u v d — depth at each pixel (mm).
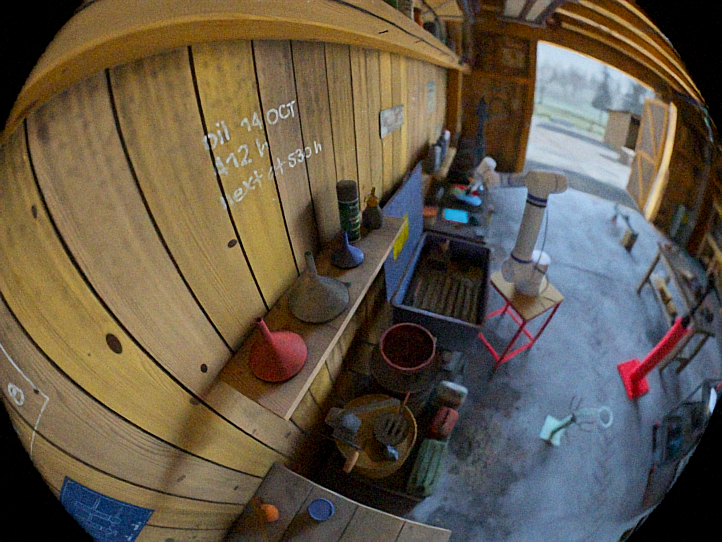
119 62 170
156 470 343
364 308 1451
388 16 556
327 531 622
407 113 1363
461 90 4008
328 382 1205
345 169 880
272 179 570
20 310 121
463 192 2300
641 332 1834
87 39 67
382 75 939
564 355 1906
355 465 961
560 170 5618
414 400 1224
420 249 1855
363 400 1132
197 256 433
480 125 2886
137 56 190
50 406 146
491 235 3376
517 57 3476
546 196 1185
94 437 219
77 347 219
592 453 1152
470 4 1030
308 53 524
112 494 208
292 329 628
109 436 252
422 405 1403
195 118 342
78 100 145
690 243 2703
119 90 200
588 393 1562
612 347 1824
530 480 1179
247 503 691
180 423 424
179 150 338
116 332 289
